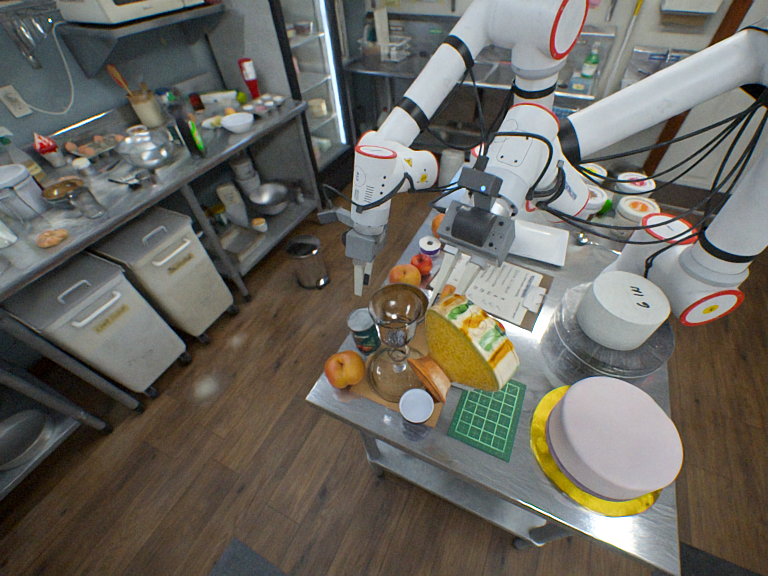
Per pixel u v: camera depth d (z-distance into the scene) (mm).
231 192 2257
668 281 716
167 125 1568
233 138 1678
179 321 1724
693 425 1557
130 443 1576
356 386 768
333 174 2711
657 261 746
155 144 1552
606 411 605
